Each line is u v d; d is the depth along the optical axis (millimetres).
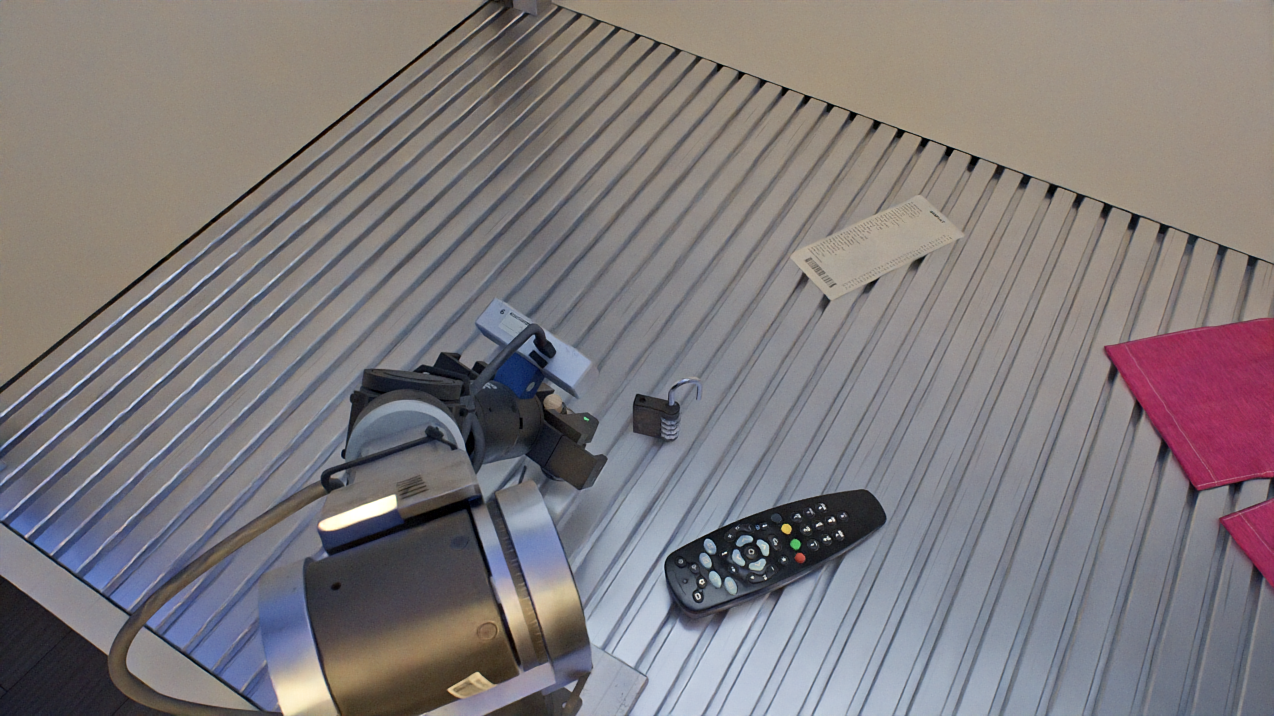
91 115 803
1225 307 920
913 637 710
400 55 1123
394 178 1024
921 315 923
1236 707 685
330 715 261
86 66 780
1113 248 967
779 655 699
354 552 286
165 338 875
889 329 896
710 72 1144
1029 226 986
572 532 759
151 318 889
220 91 912
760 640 706
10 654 1542
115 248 882
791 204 1017
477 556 278
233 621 709
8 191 767
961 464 818
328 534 302
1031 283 935
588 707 662
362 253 946
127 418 830
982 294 925
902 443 816
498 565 277
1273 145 872
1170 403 842
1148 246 970
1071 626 729
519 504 289
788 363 883
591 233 969
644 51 1166
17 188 773
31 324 838
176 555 741
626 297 915
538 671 314
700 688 683
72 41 761
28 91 746
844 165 1046
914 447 814
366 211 983
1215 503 785
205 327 884
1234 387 854
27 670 1527
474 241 959
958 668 696
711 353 874
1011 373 865
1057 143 988
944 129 1049
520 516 285
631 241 979
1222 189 929
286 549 758
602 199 1017
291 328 885
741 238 968
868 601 727
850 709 687
